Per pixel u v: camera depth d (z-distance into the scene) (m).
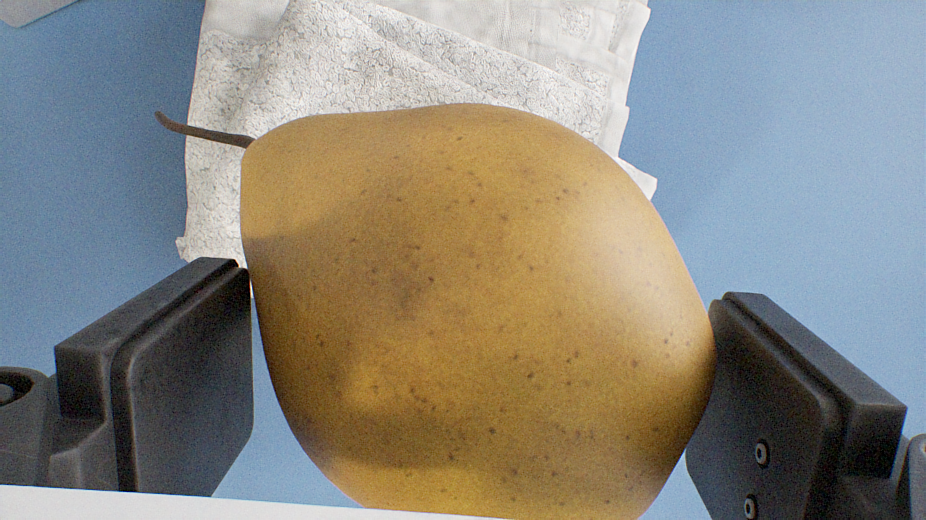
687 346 0.086
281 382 0.092
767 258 0.339
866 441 0.068
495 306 0.078
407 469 0.083
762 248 0.339
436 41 0.284
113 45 0.336
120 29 0.337
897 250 0.342
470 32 0.295
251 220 0.105
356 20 0.269
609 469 0.083
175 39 0.338
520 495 0.083
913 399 0.336
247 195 0.108
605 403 0.081
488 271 0.078
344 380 0.082
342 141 0.098
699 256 0.338
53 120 0.333
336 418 0.085
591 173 0.087
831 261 0.340
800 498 0.073
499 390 0.078
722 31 0.347
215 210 0.282
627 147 0.341
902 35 0.350
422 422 0.080
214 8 0.290
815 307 0.338
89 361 0.070
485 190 0.082
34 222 0.329
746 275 0.338
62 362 0.070
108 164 0.332
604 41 0.314
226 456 0.102
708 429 0.102
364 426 0.083
